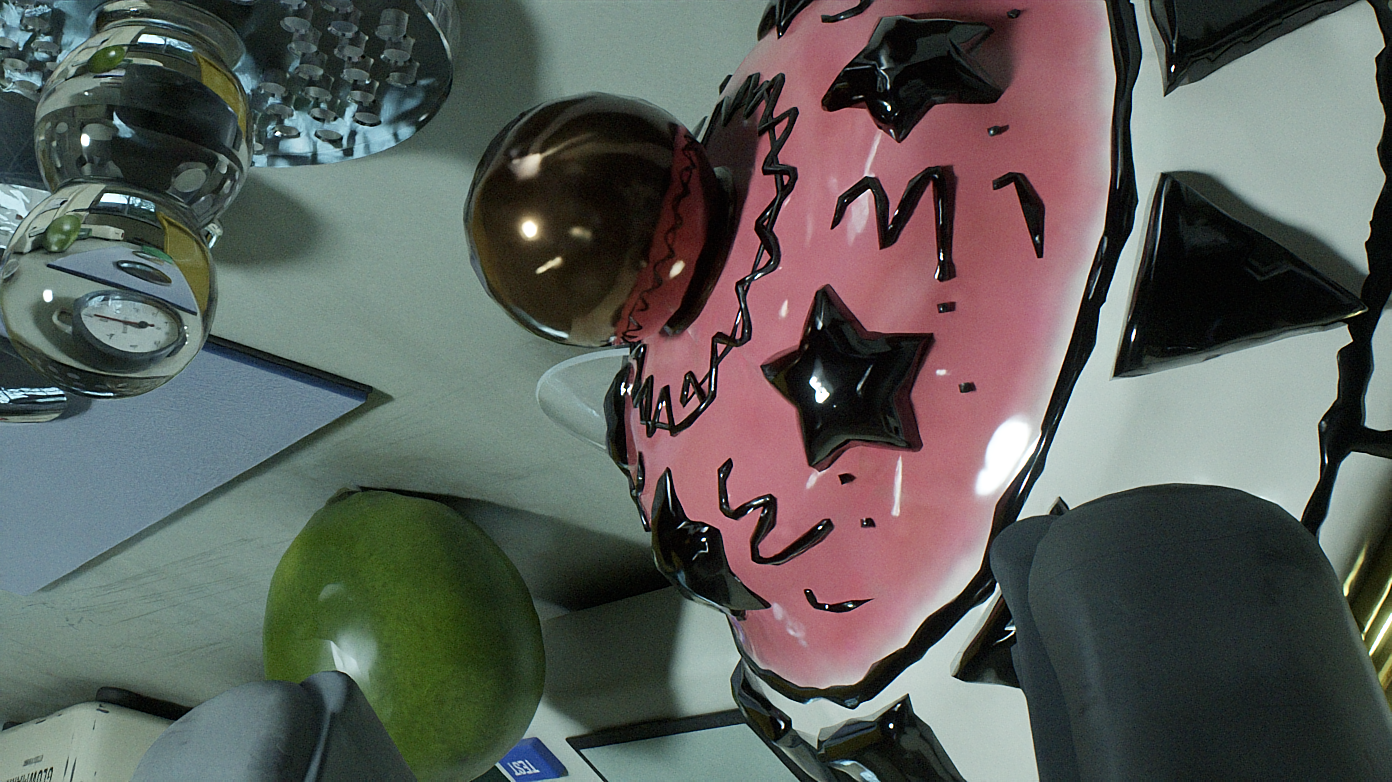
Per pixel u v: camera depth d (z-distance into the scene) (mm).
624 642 595
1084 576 98
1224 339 201
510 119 372
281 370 499
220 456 564
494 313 451
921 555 220
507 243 240
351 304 462
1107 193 211
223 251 449
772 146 238
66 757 871
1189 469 204
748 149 245
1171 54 211
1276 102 209
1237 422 202
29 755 919
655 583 605
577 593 629
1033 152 217
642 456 257
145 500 615
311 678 120
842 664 235
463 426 518
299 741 116
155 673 847
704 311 242
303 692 119
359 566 541
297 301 466
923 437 217
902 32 225
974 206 217
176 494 603
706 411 237
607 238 235
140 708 918
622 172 235
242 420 534
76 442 577
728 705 561
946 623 219
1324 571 96
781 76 243
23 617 802
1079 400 208
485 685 533
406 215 416
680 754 590
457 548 544
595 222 235
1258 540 96
